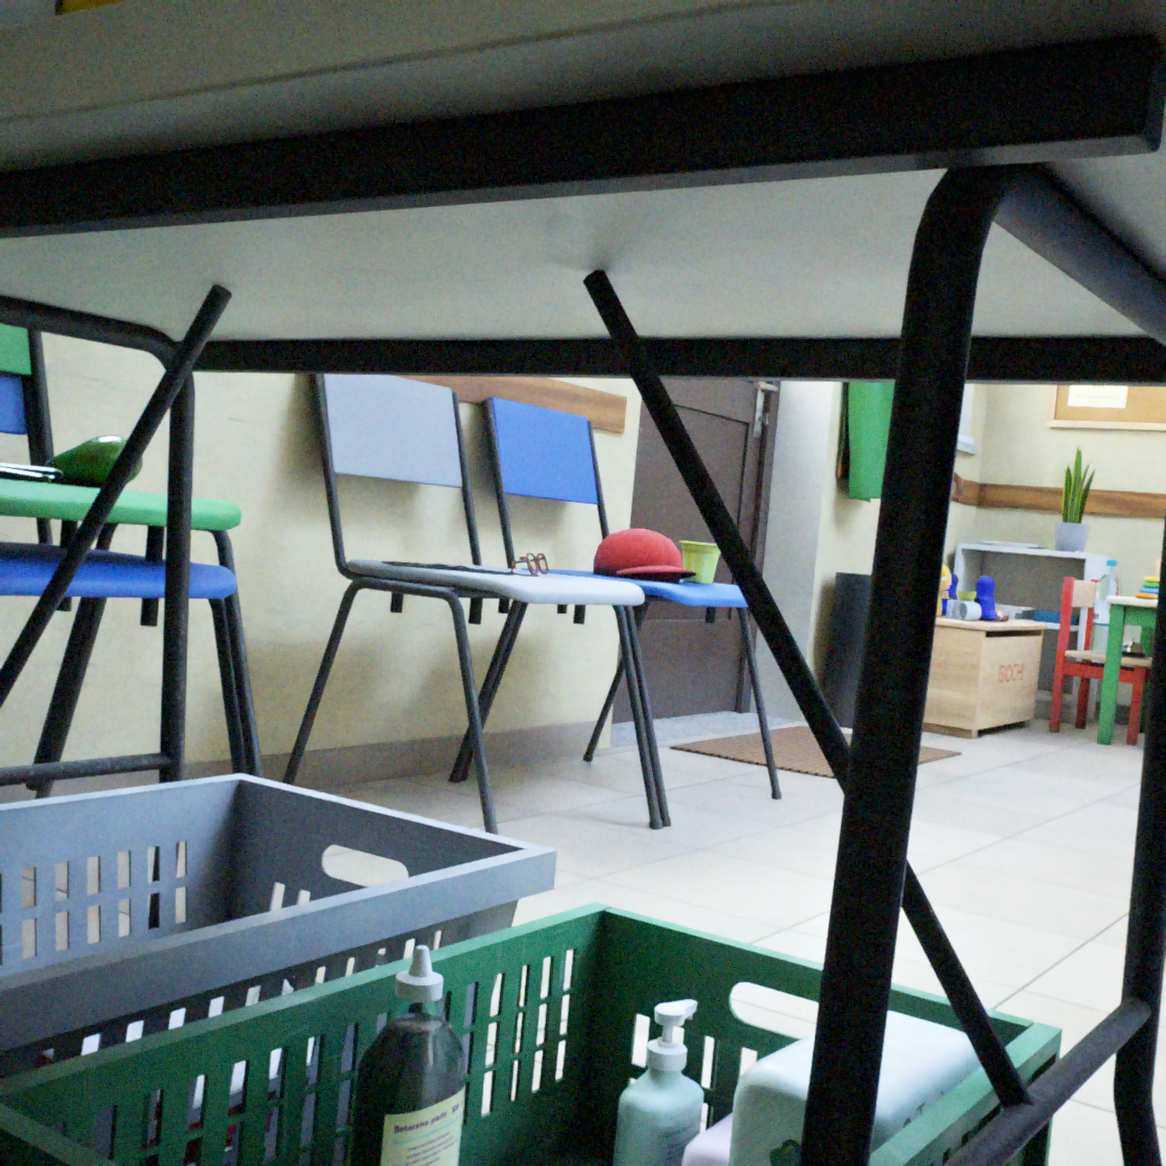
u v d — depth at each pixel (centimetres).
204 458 237.8
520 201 70.1
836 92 46.8
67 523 188.3
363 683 275.4
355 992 94.3
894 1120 83.3
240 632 182.1
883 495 50.5
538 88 51.8
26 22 63.1
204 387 236.4
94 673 223.8
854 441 441.0
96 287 113.6
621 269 85.6
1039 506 541.7
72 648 201.0
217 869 140.4
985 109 43.9
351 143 59.4
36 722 215.9
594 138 52.3
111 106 59.7
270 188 62.1
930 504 49.4
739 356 109.7
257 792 141.9
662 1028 115.4
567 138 53.0
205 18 56.1
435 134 56.8
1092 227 61.5
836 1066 49.2
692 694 424.8
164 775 143.9
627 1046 117.3
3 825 120.5
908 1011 103.5
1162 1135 136.2
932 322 49.6
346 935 101.7
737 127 48.9
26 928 167.7
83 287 114.3
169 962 87.9
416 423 271.6
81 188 69.8
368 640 275.4
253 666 251.4
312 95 55.2
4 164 72.3
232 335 138.2
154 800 134.1
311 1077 105.2
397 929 106.6
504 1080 109.6
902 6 41.0
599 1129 118.7
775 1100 84.8
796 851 249.9
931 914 73.1
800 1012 162.8
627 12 44.7
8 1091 73.2
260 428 247.4
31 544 192.0
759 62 46.9
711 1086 113.1
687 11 43.5
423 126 57.1
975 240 49.9
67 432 215.6
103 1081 77.8
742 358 109.6
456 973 103.2
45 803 124.3
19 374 198.5
